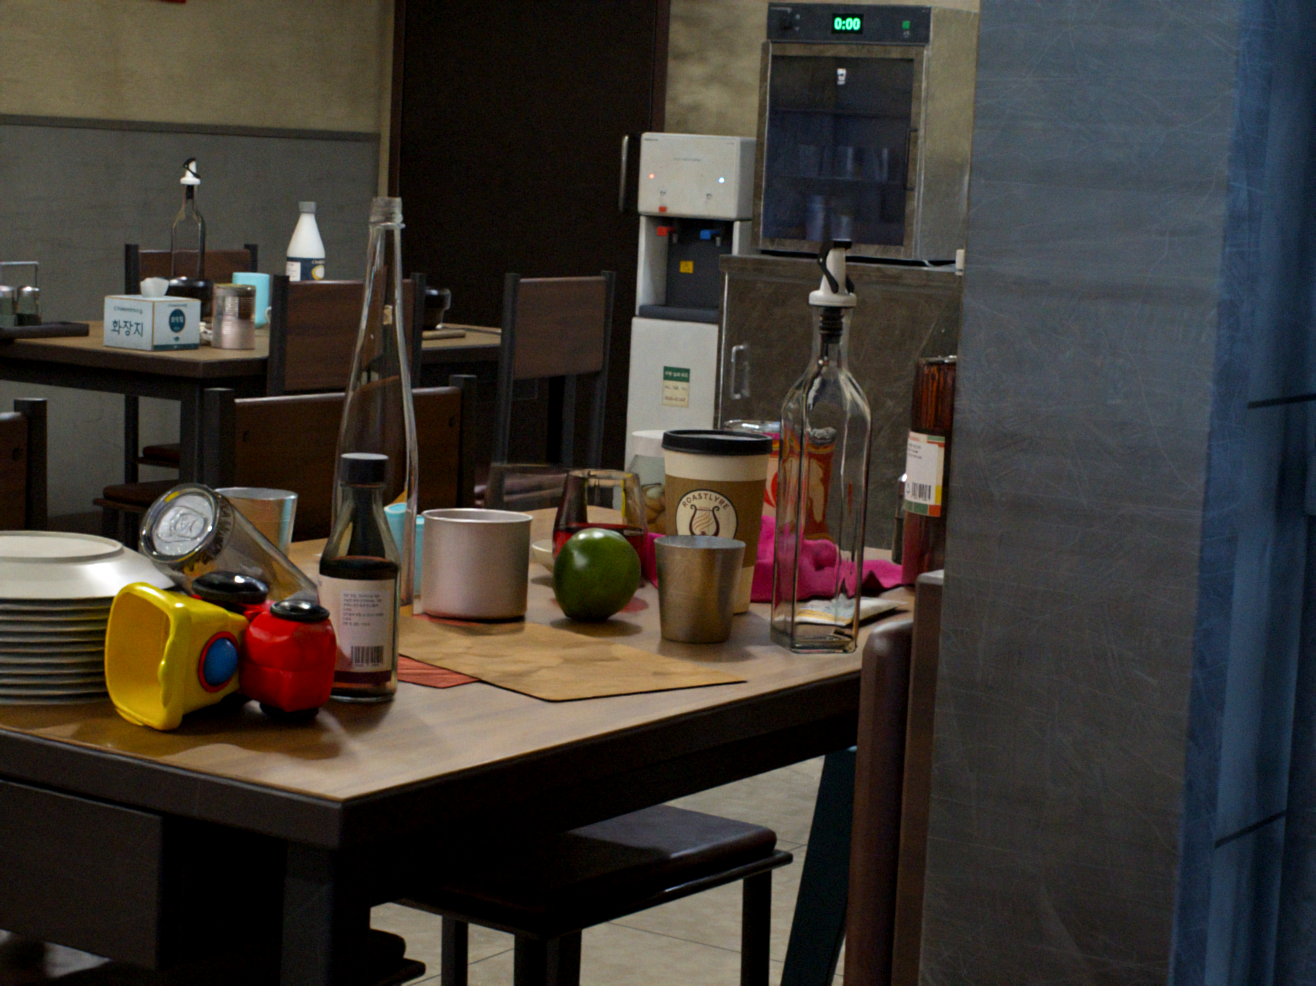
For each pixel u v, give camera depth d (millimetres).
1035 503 1268
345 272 8149
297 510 2705
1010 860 1288
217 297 4880
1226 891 1301
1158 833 1248
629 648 2152
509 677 2017
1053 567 1266
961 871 1302
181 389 4731
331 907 1689
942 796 1305
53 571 1873
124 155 7345
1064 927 1276
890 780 1419
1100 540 1252
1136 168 1230
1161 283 1228
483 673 2022
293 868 1702
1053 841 1276
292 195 7919
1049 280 1256
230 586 1847
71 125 7169
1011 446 1273
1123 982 1262
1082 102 1242
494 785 1752
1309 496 1285
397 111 8168
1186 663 1234
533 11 7886
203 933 1760
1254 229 1235
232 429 2621
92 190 7262
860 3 7330
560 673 2045
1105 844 1262
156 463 5629
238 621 1826
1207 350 1219
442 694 1954
